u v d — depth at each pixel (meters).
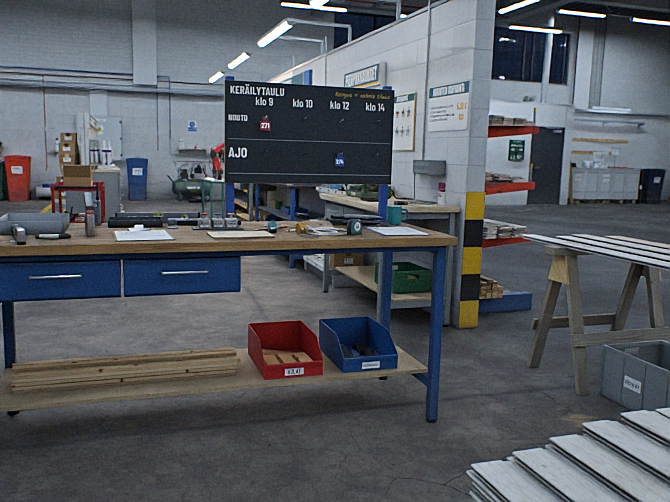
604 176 18.335
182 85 15.823
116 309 5.009
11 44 14.520
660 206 18.156
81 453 2.643
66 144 8.191
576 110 19.407
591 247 3.373
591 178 18.203
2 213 11.784
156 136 15.810
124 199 15.706
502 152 16.911
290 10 16.379
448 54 4.743
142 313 4.908
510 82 18.697
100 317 4.761
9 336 2.946
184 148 16.065
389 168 3.429
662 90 20.471
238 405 3.183
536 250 8.822
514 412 3.186
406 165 5.485
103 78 15.232
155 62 15.395
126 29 15.230
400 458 2.671
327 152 3.307
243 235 2.671
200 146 16.181
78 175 6.287
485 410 3.201
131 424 2.932
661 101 20.524
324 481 2.468
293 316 4.936
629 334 3.558
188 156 16.125
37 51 14.707
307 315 4.978
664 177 21.028
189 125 16.016
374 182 3.414
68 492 2.342
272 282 6.199
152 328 4.506
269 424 2.971
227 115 3.118
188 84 15.864
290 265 6.970
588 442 1.728
